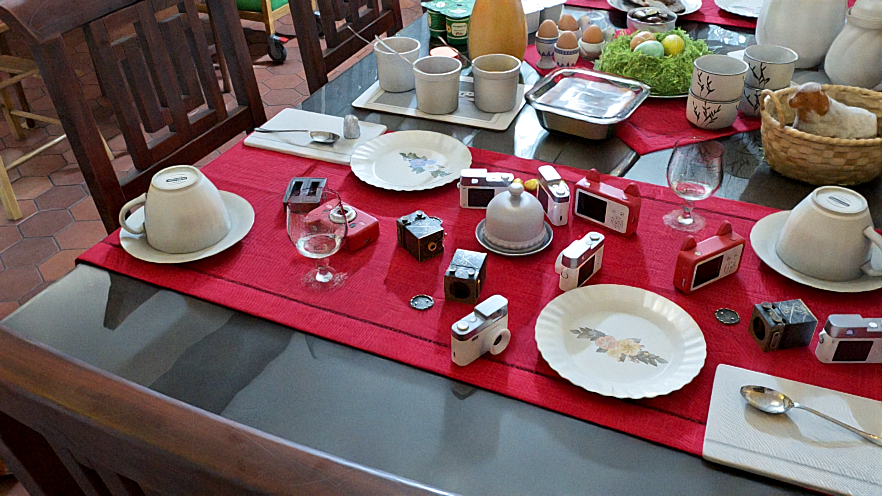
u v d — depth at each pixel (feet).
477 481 2.607
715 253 3.259
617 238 3.680
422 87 4.663
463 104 4.865
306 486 1.392
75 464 2.034
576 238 3.687
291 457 1.440
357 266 3.537
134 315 3.328
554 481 2.601
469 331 2.922
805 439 2.659
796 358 3.014
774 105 4.256
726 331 3.144
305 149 4.388
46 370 1.641
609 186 3.695
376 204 3.958
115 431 1.520
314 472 1.413
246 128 5.136
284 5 11.808
